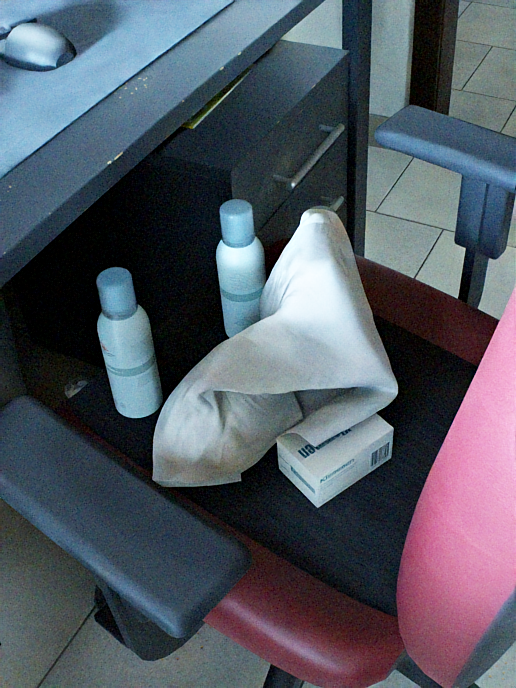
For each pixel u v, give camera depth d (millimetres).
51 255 1375
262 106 1179
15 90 864
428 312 941
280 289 812
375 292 976
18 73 894
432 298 947
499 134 883
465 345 910
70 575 1300
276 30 957
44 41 879
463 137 882
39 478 589
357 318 785
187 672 1174
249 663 1178
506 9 2756
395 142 902
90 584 1286
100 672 1182
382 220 1914
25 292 1490
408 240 1854
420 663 564
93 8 1016
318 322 774
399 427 841
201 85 848
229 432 834
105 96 837
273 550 751
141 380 836
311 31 1731
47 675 1184
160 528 553
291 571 728
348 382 784
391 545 745
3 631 1237
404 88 2002
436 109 1999
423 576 479
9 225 687
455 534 420
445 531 427
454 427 388
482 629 465
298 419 789
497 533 388
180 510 562
